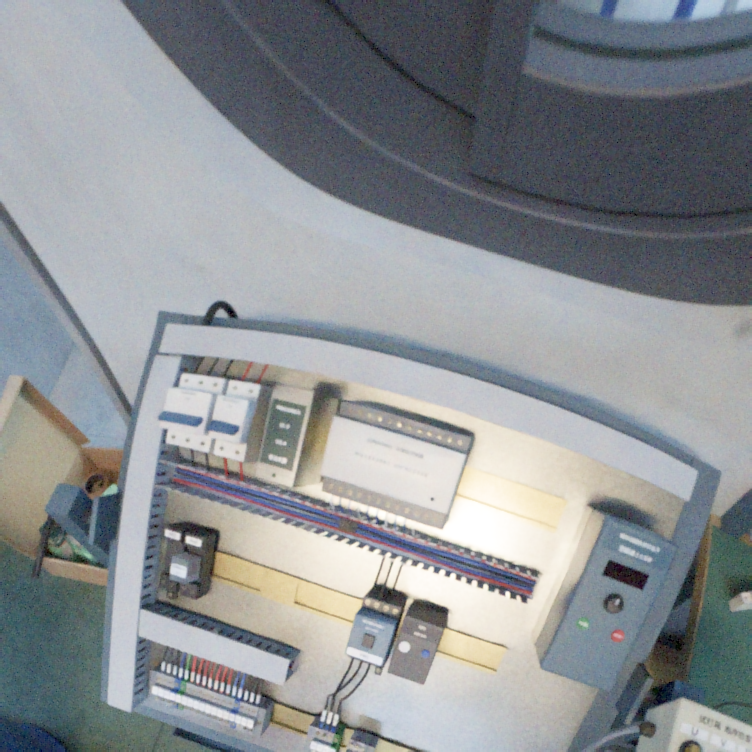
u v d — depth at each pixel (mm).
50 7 593
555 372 708
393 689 692
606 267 553
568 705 658
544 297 571
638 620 488
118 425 1742
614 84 494
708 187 516
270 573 649
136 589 653
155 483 598
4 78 656
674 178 513
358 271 619
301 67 547
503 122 513
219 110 588
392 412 557
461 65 530
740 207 523
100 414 1752
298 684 714
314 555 637
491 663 652
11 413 1249
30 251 811
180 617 682
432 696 686
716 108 495
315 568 644
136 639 684
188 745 1597
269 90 559
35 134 672
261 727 709
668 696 578
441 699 685
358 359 502
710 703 803
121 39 592
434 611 622
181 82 591
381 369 503
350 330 757
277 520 599
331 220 581
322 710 724
